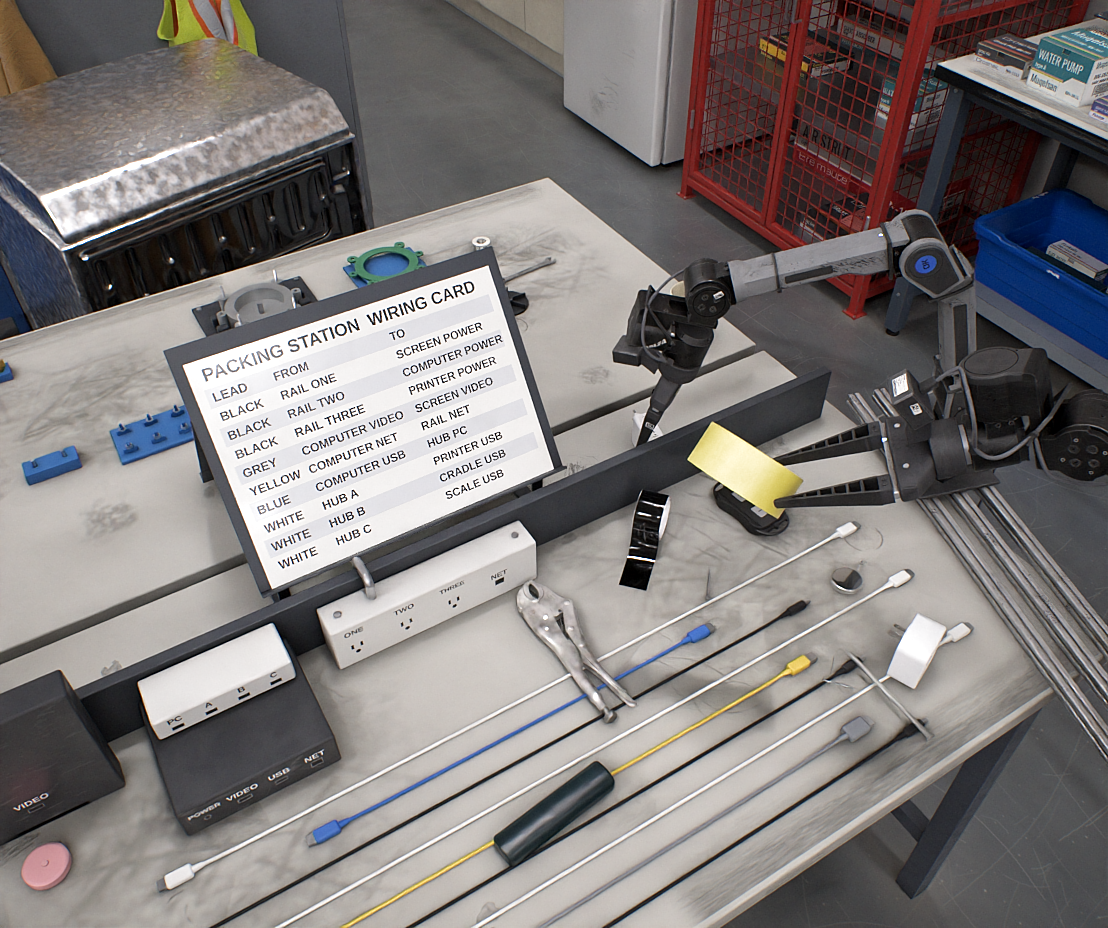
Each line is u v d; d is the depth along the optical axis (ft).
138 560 4.569
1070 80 7.815
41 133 7.099
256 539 3.968
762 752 3.813
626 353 4.574
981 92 8.244
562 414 5.311
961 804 5.322
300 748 3.653
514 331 4.385
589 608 4.348
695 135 12.064
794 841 3.564
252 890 3.445
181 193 6.902
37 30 8.600
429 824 3.621
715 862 3.509
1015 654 4.153
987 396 2.975
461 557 4.236
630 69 12.651
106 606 4.372
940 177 9.161
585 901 3.404
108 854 3.541
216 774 3.577
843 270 4.061
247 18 9.205
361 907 3.400
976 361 3.035
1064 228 10.284
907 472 3.121
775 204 11.279
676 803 3.664
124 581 4.477
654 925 3.350
